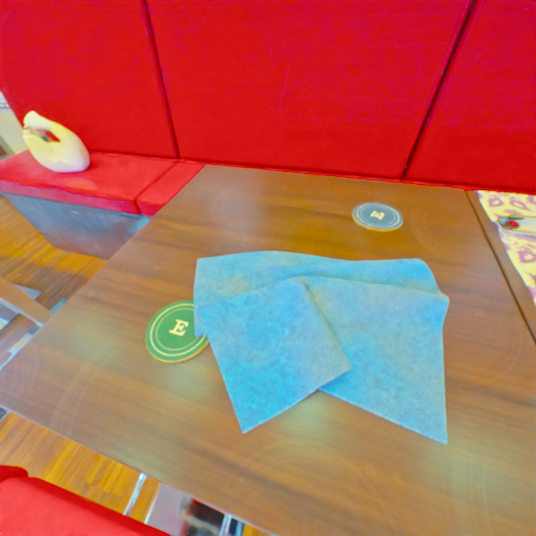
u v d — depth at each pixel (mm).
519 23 791
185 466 226
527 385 256
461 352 283
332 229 447
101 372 289
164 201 1191
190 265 403
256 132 1258
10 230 2342
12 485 381
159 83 1258
